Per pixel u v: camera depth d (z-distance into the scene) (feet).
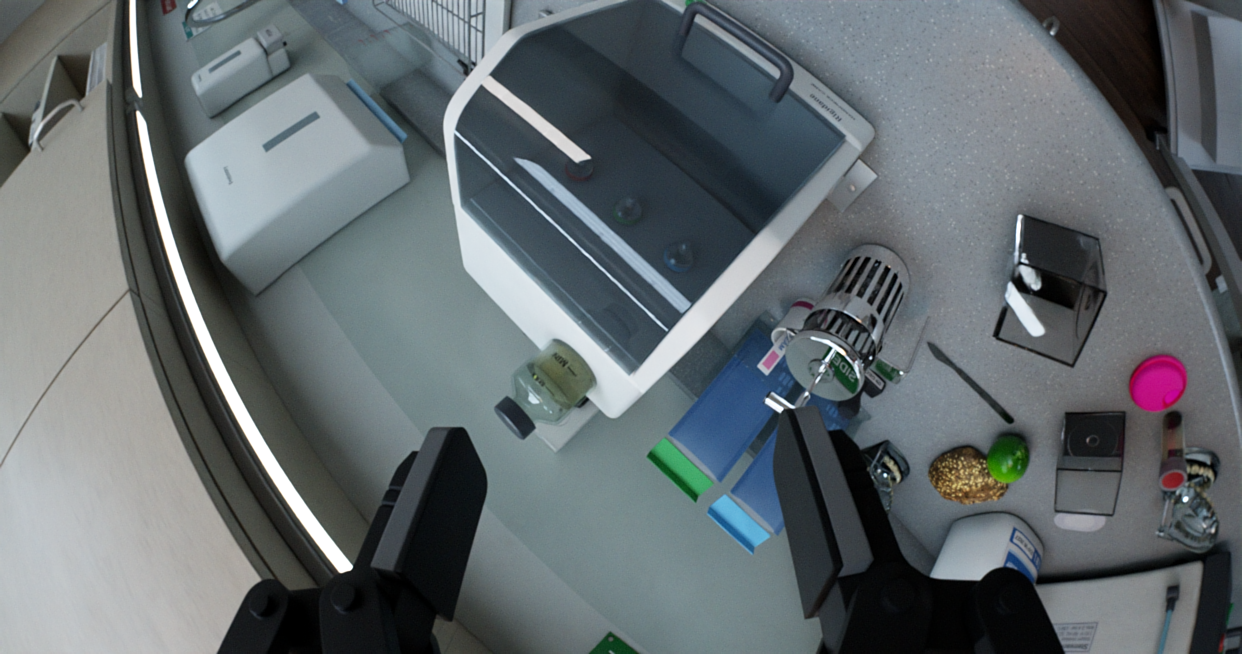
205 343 1.036
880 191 1.201
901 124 1.020
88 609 0.397
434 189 2.388
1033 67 0.649
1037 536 1.362
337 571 0.893
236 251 1.581
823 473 0.228
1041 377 1.068
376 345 1.974
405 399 1.911
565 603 1.708
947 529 1.845
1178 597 0.522
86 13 1.125
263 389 1.573
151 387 0.715
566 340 1.289
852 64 1.011
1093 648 0.796
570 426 1.955
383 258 2.155
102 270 0.755
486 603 1.634
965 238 1.068
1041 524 1.317
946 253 1.146
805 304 1.674
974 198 0.979
